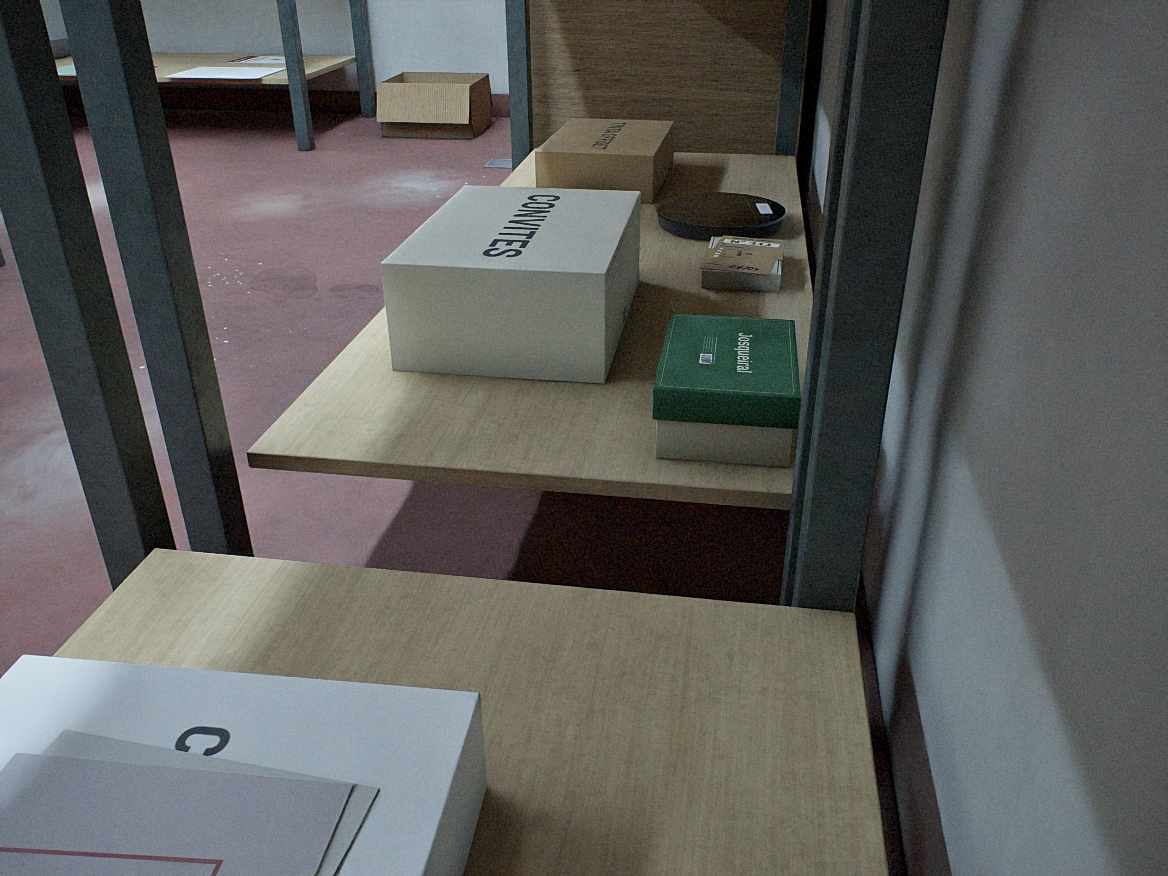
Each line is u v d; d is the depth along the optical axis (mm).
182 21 3424
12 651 949
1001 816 450
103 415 705
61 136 636
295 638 659
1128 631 327
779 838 515
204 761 471
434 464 865
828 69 1761
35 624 985
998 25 557
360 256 2031
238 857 422
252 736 487
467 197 1208
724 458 862
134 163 728
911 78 517
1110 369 358
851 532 653
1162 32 333
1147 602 314
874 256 564
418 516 1157
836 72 1592
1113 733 333
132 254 764
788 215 1561
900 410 786
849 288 575
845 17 630
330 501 1187
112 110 711
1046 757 396
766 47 1939
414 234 1071
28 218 639
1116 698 332
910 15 503
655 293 1248
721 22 1930
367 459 874
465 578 717
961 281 604
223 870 416
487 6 3242
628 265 1149
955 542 573
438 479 869
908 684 679
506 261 986
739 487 828
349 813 443
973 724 507
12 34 588
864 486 635
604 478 843
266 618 678
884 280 570
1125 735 323
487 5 3240
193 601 695
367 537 1119
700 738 577
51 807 446
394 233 2175
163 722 496
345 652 646
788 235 1466
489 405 968
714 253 1311
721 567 1063
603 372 1003
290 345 1616
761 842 513
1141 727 312
